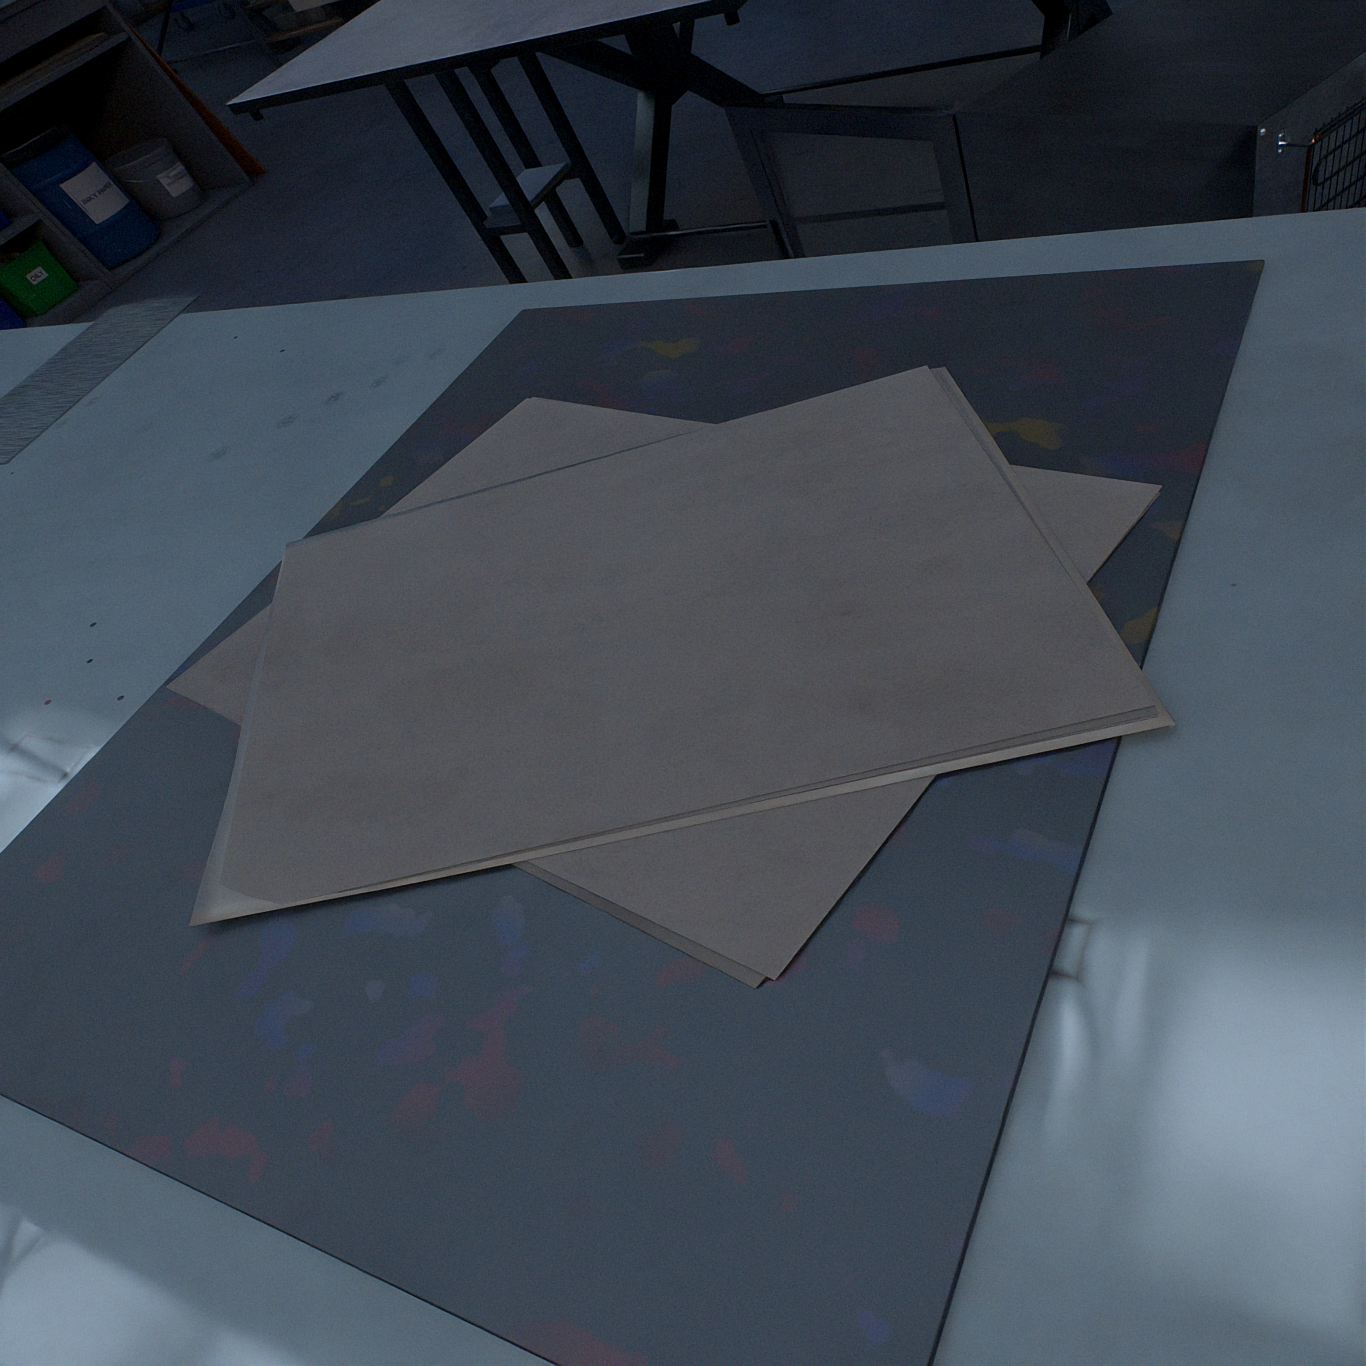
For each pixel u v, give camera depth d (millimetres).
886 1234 256
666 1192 278
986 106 1344
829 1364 241
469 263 2981
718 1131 285
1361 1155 243
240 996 362
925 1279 247
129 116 4019
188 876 409
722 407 529
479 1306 272
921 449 452
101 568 607
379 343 711
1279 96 1146
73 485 696
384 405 646
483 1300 272
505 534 498
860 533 427
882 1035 290
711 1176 277
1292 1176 244
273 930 378
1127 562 382
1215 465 408
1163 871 303
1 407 831
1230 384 437
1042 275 527
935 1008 291
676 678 400
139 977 381
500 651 441
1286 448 403
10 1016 386
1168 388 441
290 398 692
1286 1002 270
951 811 332
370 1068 328
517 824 373
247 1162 318
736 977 312
